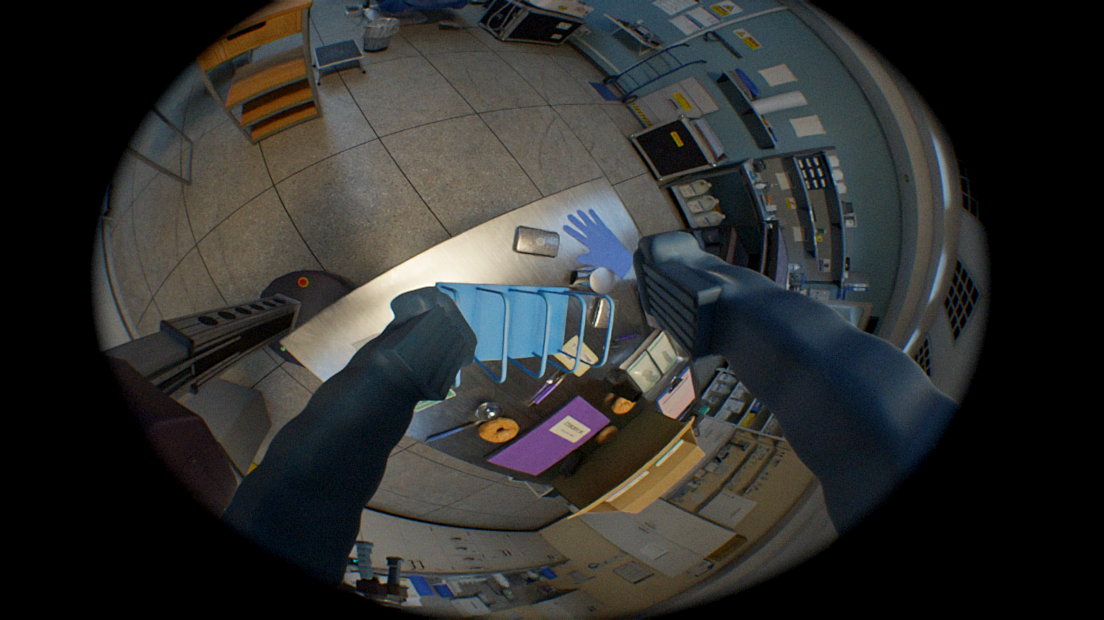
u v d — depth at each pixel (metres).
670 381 0.709
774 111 0.960
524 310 0.453
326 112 0.760
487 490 1.354
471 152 1.255
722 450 1.747
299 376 0.832
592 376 0.572
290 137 0.691
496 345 0.429
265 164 0.654
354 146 0.919
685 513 1.084
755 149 1.497
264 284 0.757
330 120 0.794
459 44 1.023
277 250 0.790
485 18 0.882
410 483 1.051
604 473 0.503
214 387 0.415
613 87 1.871
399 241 1.119
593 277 0.467
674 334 0.059
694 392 0.906
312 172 0.829
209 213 0.495
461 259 0.411
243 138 0.492
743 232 2.288
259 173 0.647
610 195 0.573
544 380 0.503
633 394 0.550
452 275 0.405
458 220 1.262
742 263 1.693
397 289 0.361
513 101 1.344
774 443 1.605
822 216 1.361
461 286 0.396
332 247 0.949
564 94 1.555
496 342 0.429
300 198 0.823
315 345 0.289
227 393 0.457
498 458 0.433
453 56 1.041
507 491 1.449
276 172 0.709
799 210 1.545
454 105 1.151
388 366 0.051
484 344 0.418
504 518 1.429
